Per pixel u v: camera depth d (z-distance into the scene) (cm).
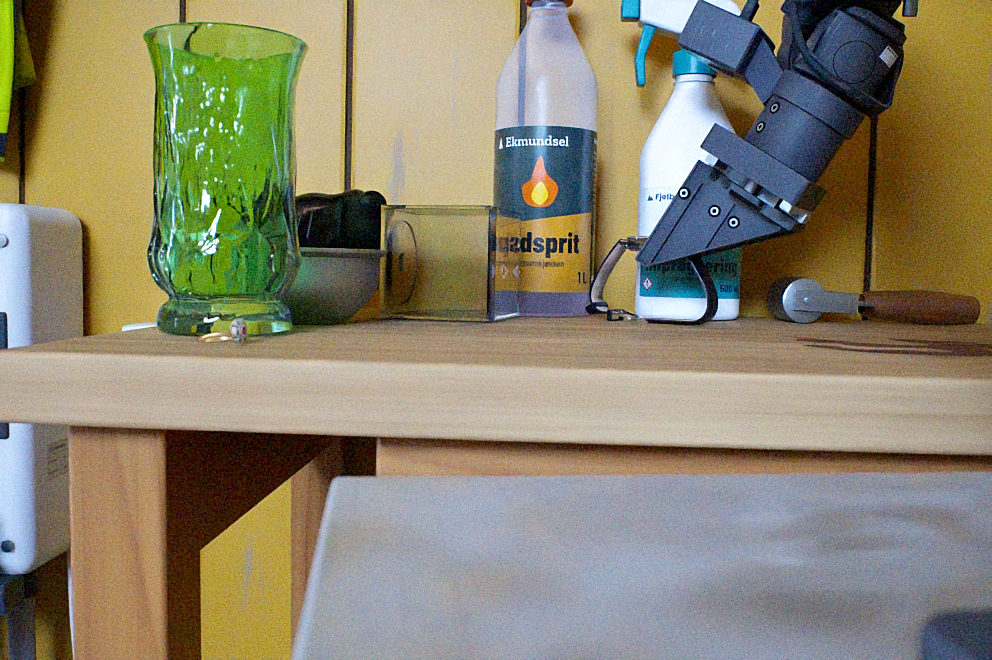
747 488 26.3
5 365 37.8
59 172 83.1
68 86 82.5
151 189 82.7
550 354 41.6
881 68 58.9
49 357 37.7
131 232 83.1
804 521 22.9
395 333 52.1
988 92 77.8
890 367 39.1
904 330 65.7
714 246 62.5
